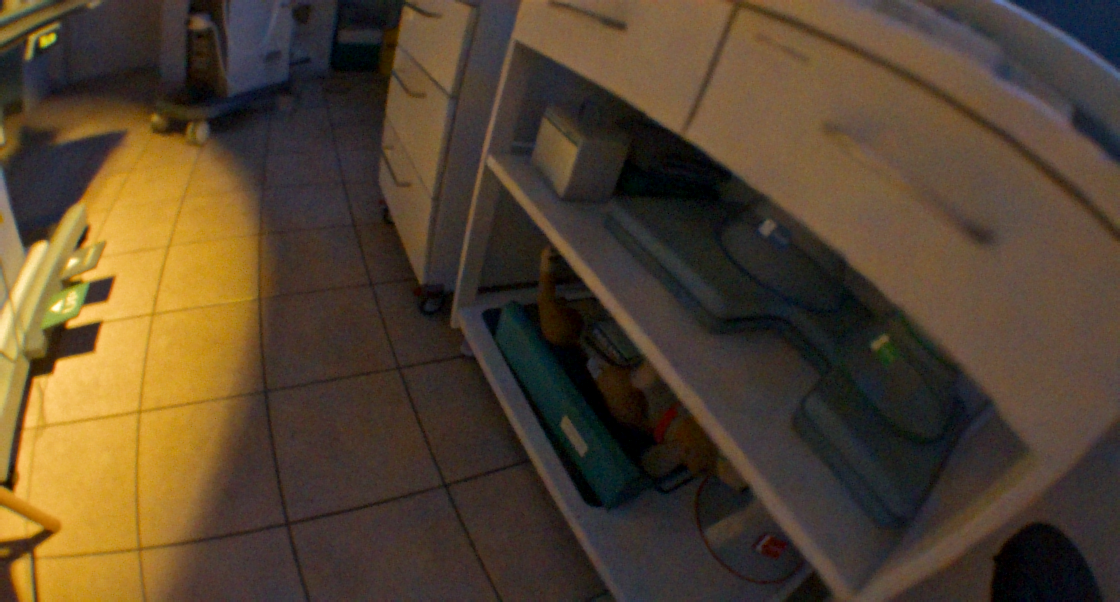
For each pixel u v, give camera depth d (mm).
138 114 1460
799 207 332
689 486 811
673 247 587
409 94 833
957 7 247
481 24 672
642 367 678
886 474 377
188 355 770
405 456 812
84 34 1446
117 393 622
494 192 841
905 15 254
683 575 665
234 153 1422
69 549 366
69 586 322
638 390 754
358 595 586
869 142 274
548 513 817
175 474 585
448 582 657
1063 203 166
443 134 786
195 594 461
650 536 709
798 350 583
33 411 468
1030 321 195
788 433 457
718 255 614
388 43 2542
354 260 1185
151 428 618
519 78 704
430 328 1087
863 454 395
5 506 247
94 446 522
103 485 487
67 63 1444
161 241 966
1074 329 169
